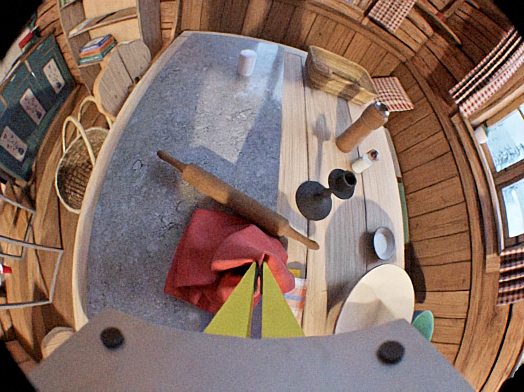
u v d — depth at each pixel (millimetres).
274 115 447
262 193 377
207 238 309
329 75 456
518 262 170
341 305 261
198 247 295
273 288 93
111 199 289
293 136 443
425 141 810
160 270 284
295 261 356
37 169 704
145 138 343
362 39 830
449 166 656
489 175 408
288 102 478
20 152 456
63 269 660
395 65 940
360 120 375
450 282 543
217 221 335
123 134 330
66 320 537
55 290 574
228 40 520
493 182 437
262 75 488
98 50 615
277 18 785
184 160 354
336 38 872
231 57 487
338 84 490
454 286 513
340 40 880
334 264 375
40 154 736
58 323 484
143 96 369
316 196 379
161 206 317
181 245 299
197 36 495
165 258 293
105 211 279
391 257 423
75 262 226
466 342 297
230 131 400
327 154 456
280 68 523
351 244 400
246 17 778
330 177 304
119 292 245
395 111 1035
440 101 691
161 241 300
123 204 295
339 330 322
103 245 260
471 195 509
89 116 989
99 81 252
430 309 595
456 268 534
